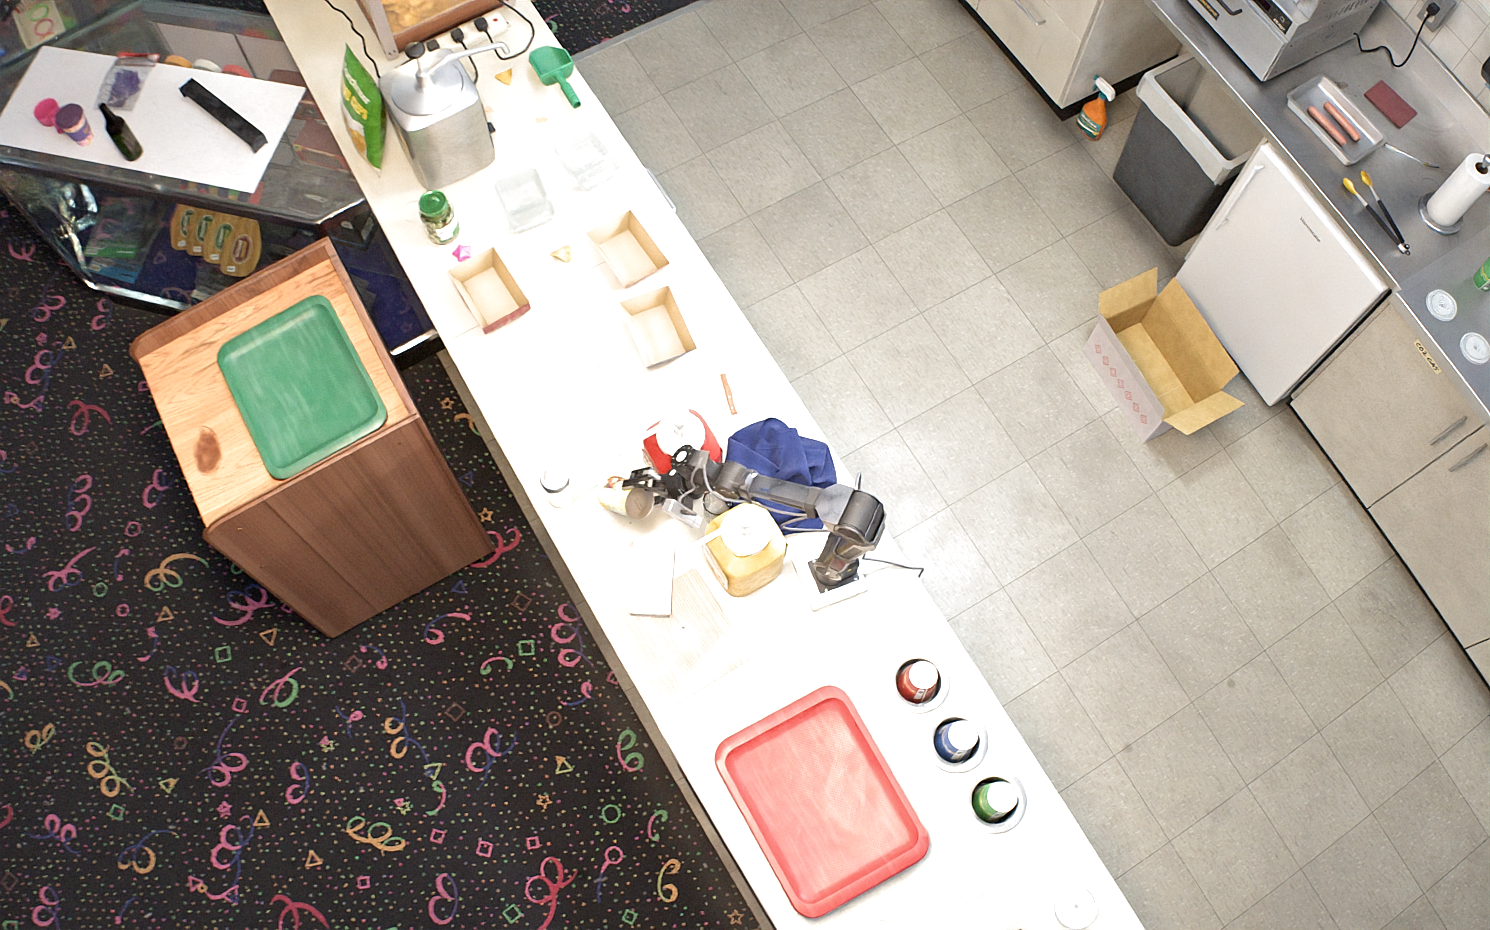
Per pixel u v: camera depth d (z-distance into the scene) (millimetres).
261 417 2776
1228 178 3676
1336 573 3729
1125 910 2423
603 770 3498
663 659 2603
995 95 4369
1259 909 3356
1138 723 3557
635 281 2932
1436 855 3404
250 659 3595
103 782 3447
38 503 3763
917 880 2446
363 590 3392
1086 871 2452
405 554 3338
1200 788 3487
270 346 2842
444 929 3326
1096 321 4038
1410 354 3190
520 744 3521
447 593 3680
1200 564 3737
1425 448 3309
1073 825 2486
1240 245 3615
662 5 4501
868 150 4269
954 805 2502
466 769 3491
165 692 3552
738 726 2558
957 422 3899
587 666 3606
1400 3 3281
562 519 2716
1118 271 4109
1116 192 4226
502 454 3843
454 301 2909
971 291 4070
